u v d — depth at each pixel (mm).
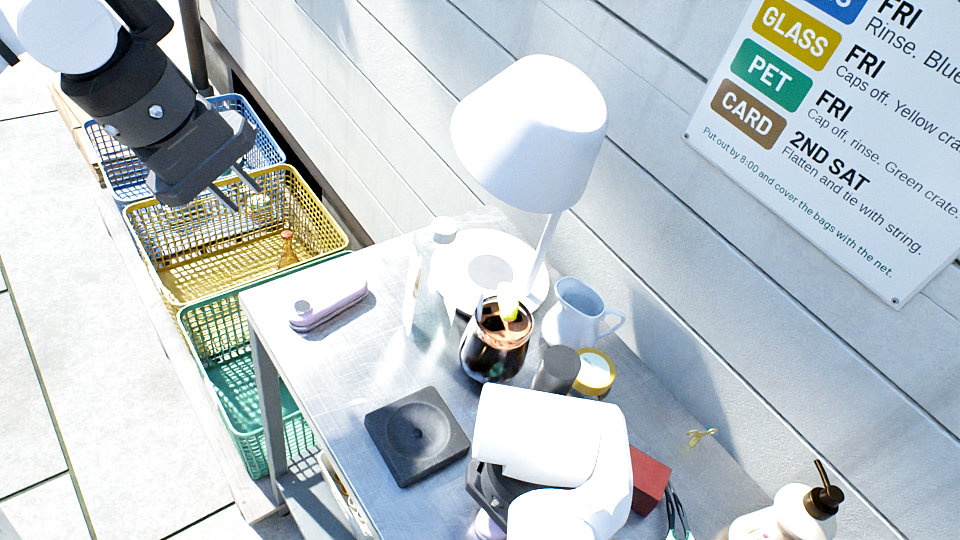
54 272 1789
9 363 1589
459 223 1073
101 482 1444
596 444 505
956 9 519
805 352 749
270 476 1341
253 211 1818
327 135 1709
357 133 1550
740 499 826
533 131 704
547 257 1097
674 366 936
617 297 986
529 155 719
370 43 1342
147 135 574
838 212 655
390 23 1249
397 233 1562
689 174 796
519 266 1009
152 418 1564
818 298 712
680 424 886
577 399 533
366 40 1352
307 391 812
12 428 1486
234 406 1532
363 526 1270
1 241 1825
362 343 876
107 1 526
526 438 502
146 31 546
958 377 621
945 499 674
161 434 1542
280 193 1919
